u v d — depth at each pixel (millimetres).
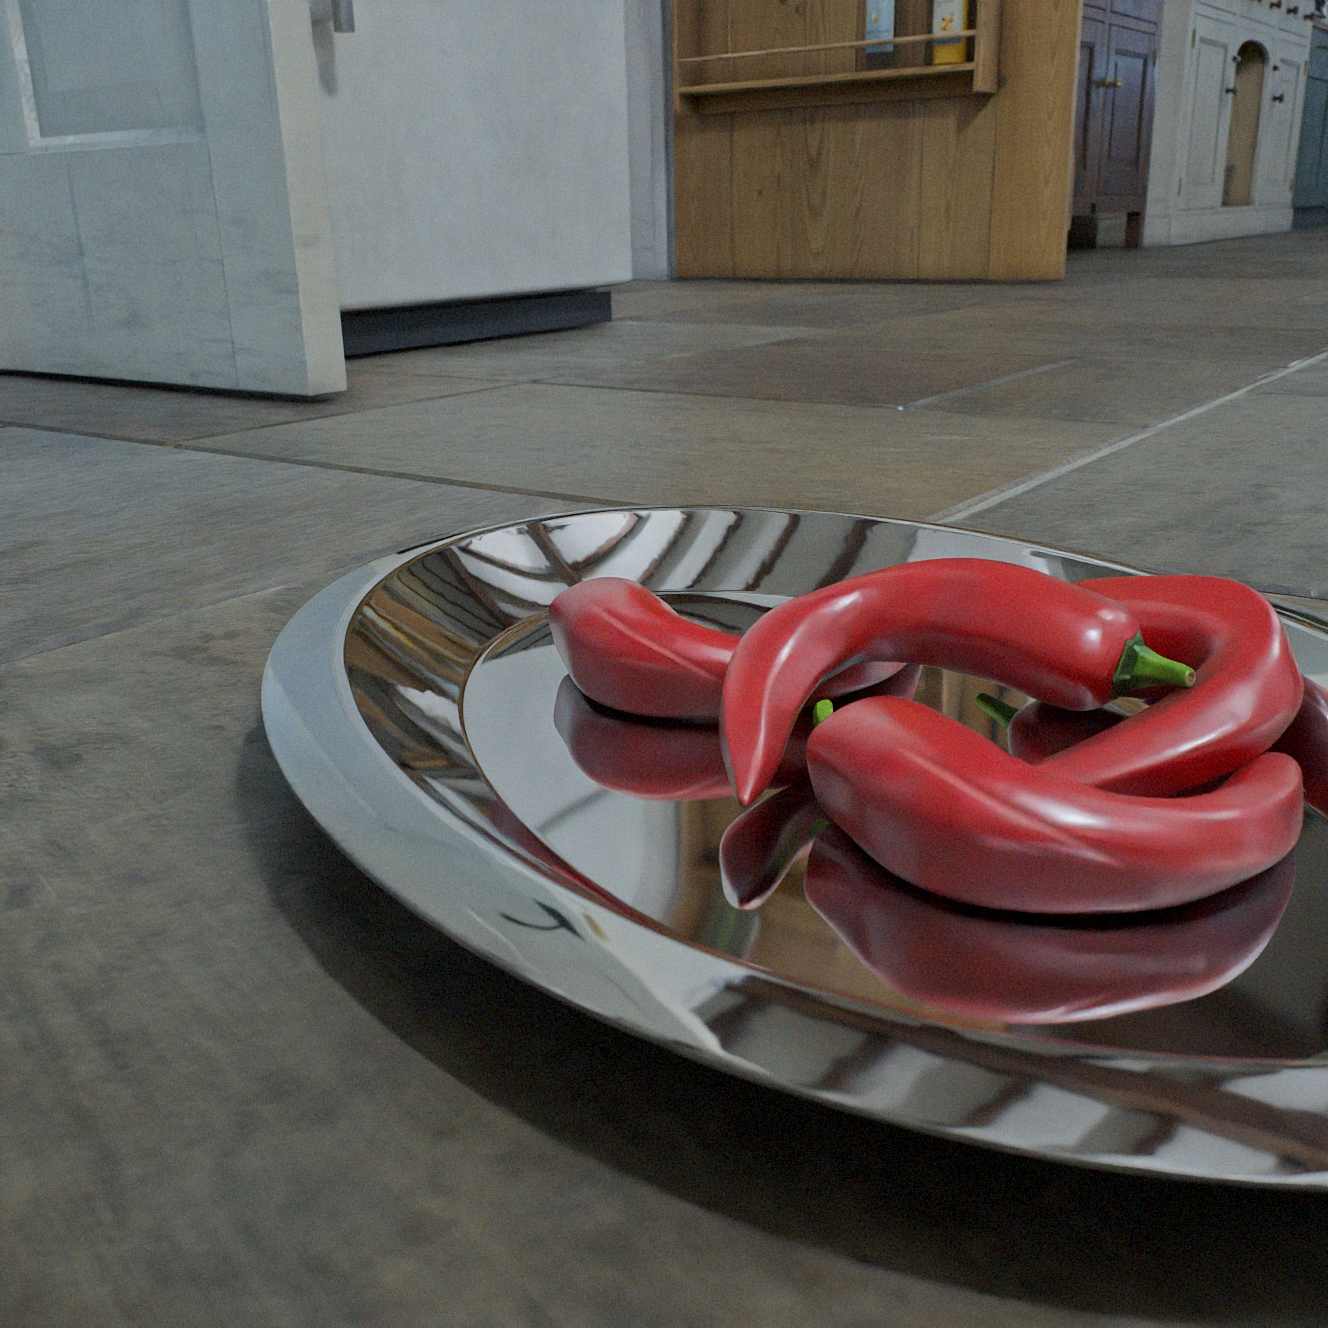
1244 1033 274
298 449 1001
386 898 341
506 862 286
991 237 2672
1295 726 404
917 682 478
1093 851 307
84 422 1164
